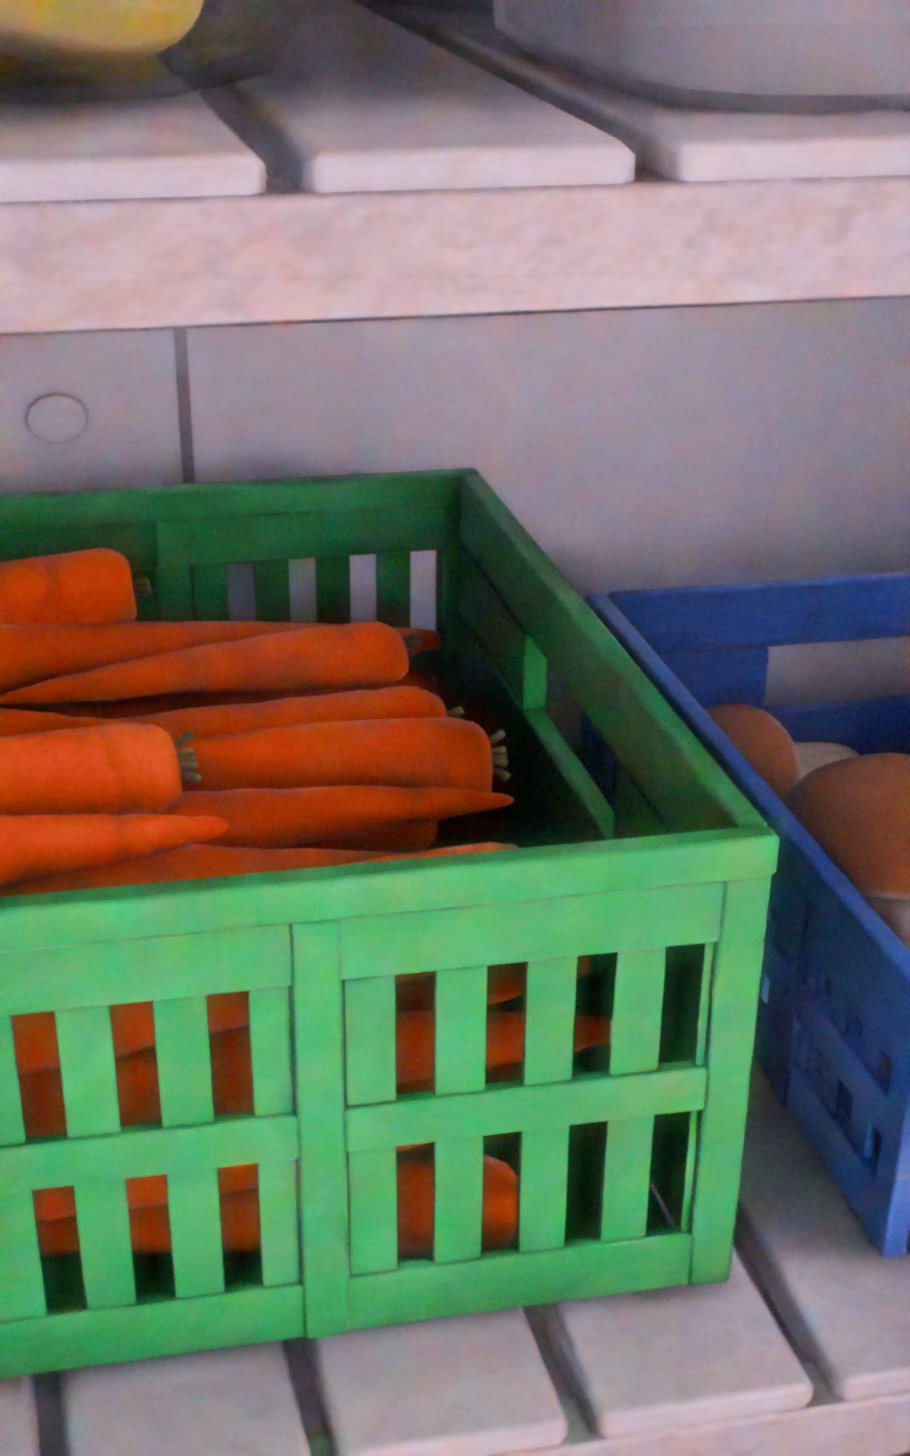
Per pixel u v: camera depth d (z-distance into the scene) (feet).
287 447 2.625
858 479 2.821
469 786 2.085
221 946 1.568
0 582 2.311
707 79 1.452
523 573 2.206
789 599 2.629
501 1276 1.801
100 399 2.542
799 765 2.453
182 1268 1.726
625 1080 1.719
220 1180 1.776
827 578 2.642
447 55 1.561
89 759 1.897
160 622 2.355
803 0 1.962
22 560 2.340
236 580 2.701
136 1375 1.782
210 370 2.553
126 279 1.174
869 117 1.299
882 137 1.241
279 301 1.199
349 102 1.337
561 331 2.624
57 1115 1.702
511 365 2.633
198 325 1.200
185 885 1.541
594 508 2.758
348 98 1.353
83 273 1.167
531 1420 1.737
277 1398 1.758
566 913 1.620
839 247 1.255
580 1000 2.172
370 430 2.637
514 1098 1.703
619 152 1.207
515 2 1.921
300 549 2.459
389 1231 1.754
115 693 2.246
